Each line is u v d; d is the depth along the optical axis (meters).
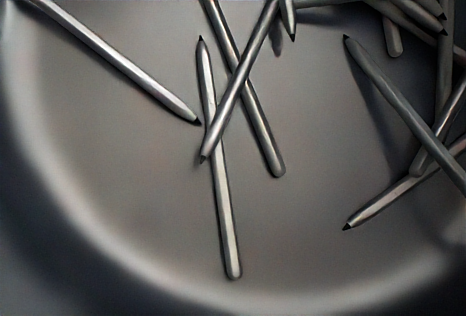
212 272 0.316
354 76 0.347
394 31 0.346
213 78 0.337
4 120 0.321
